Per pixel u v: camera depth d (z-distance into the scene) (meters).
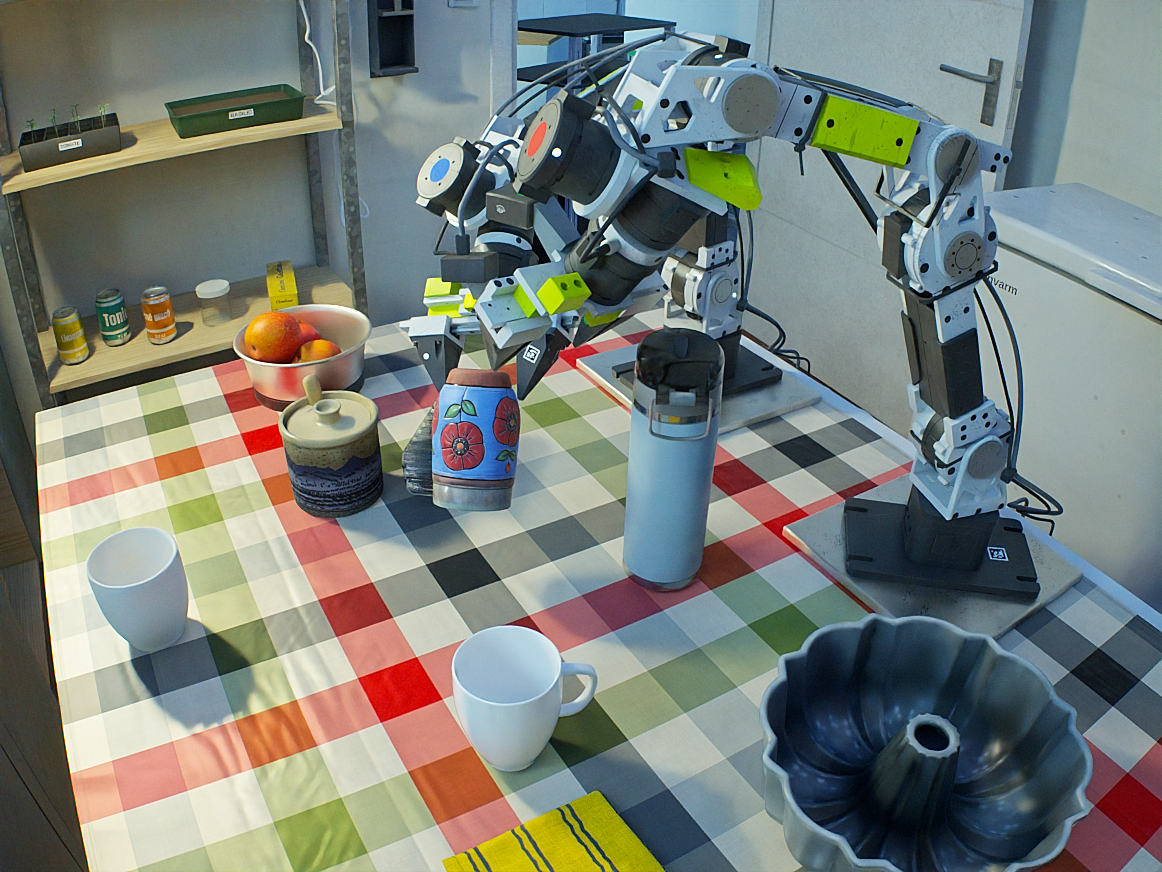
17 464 1.706
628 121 0.555
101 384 2.008
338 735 0.711
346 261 2.214
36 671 1.308
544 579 0.890
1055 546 0.952
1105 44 1.810
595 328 0.771
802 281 2.721
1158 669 0.776
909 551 0.891
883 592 0.864
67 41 1.593
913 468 0.891
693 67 0.543
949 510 0.836
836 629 0.701
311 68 1.895
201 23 1.736
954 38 1.956
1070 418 1.577
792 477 1.055
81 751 0.665
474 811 0.655
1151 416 1.414
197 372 1.235
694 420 0.765
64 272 1.833
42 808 1.026
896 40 2.121
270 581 0.869
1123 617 0.843
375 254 2.248
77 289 1.869
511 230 0.873
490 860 0.611
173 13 1.691
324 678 0.764
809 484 1.044
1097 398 1.511
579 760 0.702
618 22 2.983
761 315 1.165
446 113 2.158
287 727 0.714
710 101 0.561
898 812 0.610
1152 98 1.749
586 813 0.649
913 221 0.678
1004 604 0.847
